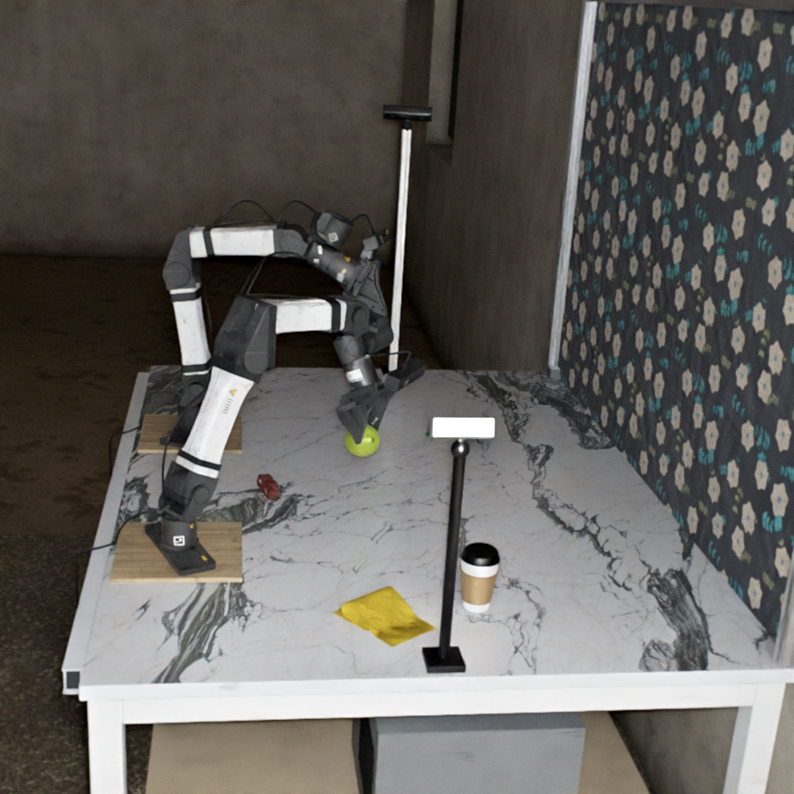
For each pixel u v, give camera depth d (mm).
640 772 2764
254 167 7464
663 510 2396
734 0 2050
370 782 2079
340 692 1746
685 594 2056
